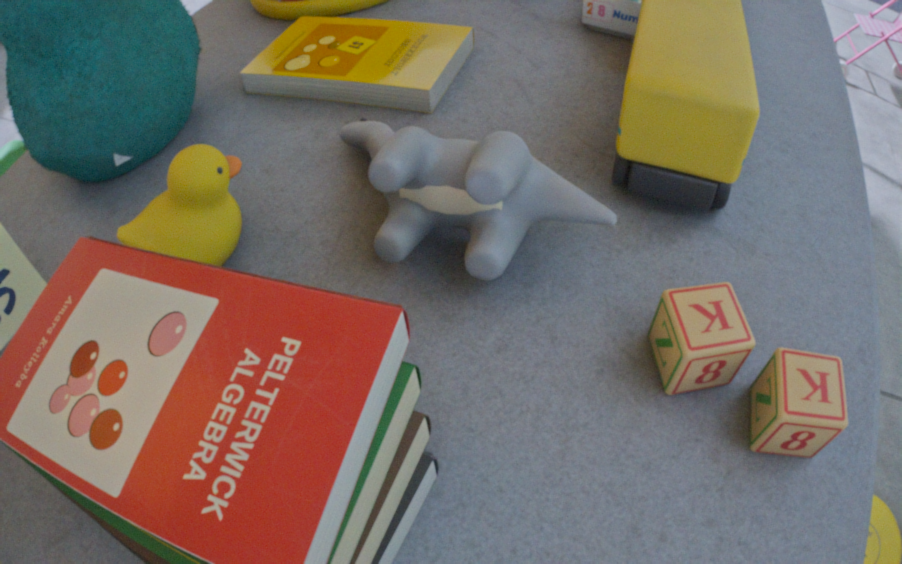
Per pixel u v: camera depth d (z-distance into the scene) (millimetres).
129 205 395
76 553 229
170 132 427
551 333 307
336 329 209
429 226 330
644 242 344
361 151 412
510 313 317
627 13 482
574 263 336
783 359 241
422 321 316
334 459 177
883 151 1538
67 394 193
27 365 202
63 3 298
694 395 277
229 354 203
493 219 311
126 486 169
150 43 369
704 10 353
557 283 328
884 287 1194
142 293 224
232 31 569
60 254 368
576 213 300
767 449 247
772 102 440
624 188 375
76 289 228
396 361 217
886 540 787
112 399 191
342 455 178
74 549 231
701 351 249
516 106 438
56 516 242
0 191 430
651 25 334
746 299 313
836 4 2329
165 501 167
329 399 191
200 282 226
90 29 327
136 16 356
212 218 321
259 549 157
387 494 212
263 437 182
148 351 205
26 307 327
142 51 363
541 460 262
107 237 375
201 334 210
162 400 191
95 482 169
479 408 282
